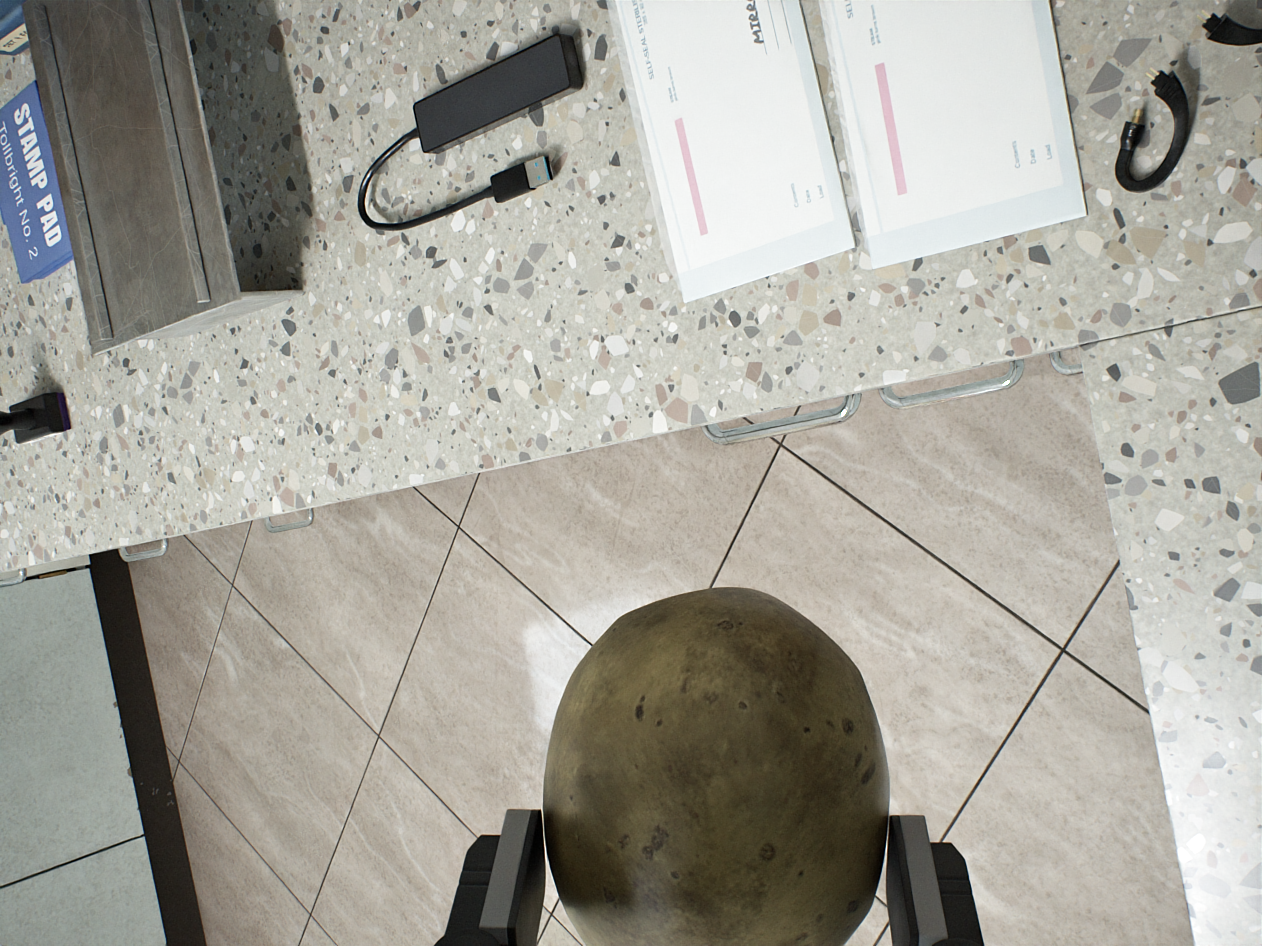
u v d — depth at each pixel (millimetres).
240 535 2402
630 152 663
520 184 694
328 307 810
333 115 785
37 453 1028
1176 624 536
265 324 847
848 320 605
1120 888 1522
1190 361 520
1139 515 539
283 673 2381
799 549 1714
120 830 2488
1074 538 1500
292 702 2376
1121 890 1521
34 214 958
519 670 2036
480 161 722
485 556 2047
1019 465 1527
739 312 638
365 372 798
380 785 2264
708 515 1791
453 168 735
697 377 657
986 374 1536
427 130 728
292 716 2381
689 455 1797
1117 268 532
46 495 1028
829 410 754
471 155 726
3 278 1024
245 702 2459
